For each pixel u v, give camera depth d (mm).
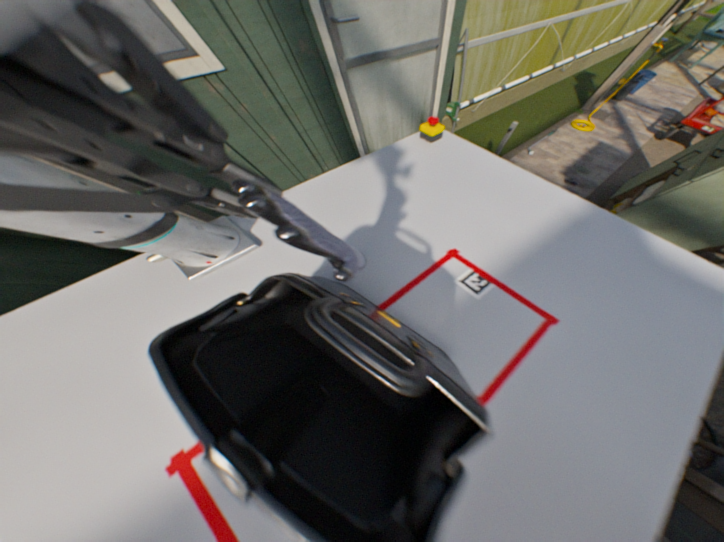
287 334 363
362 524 155
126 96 77
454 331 420
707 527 894
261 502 129
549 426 355
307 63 909
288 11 750
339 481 177
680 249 554
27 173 216
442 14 1113
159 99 95
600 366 405
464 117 2073
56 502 283
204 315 214
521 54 1912
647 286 495
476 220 560
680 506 921
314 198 562
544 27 1850
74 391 340
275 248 484
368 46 1023
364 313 234
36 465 298
